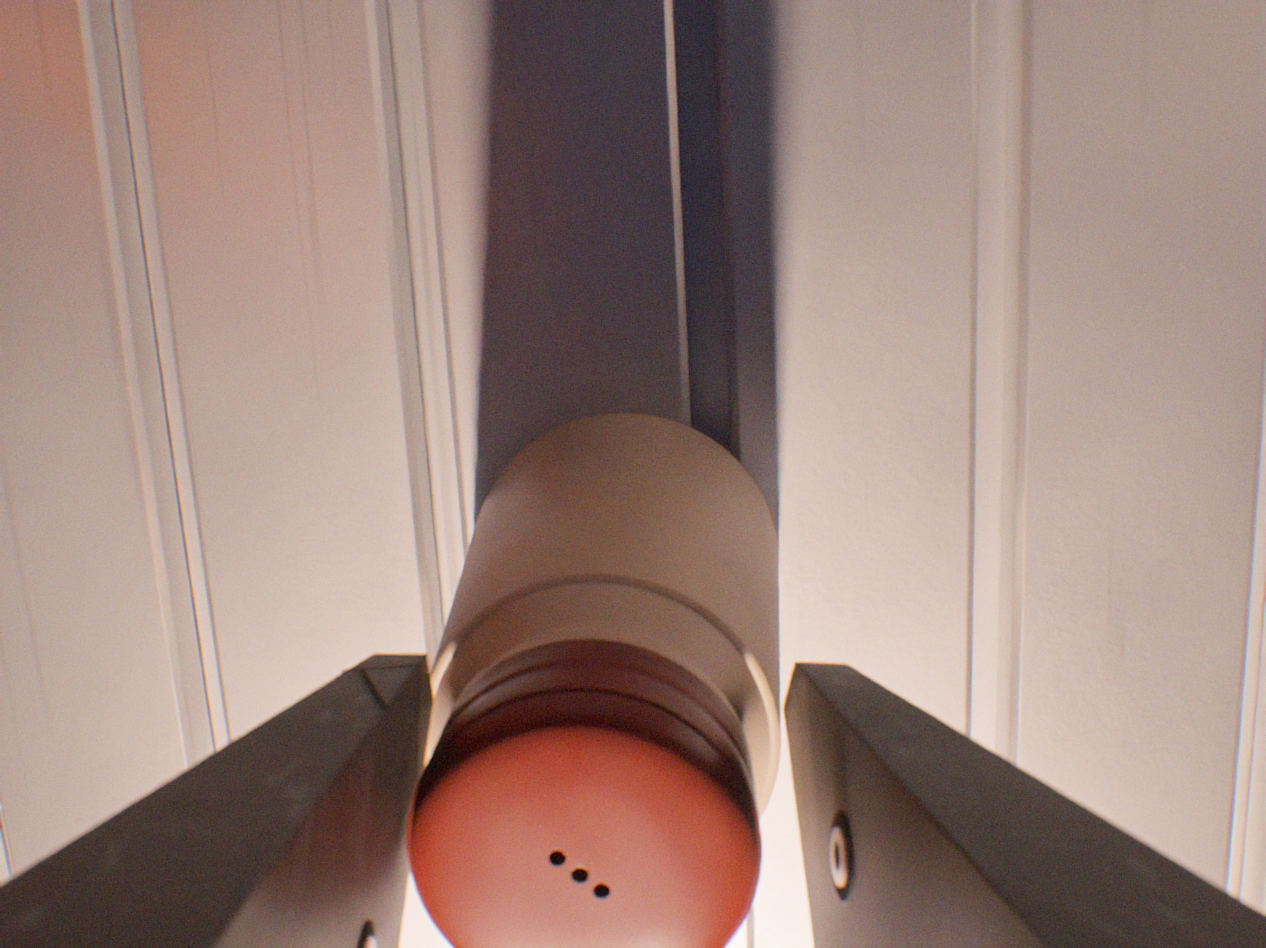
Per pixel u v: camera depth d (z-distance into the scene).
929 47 0.193
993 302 0.213
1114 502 0.208
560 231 0.203
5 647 0.228
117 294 0.211
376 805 0.098
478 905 0.110
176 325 0.211
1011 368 0.209
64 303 0.211
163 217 0.207
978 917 0.067
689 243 0.214
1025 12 0.192
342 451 0.215
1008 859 0.069
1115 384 0.204
